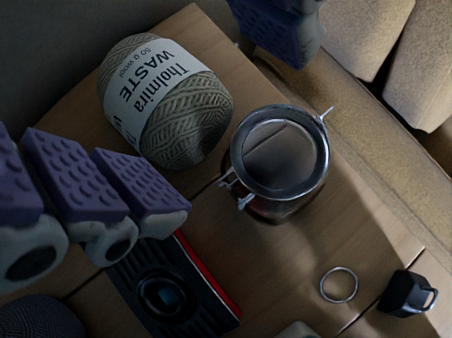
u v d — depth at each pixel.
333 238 0.250
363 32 0.387
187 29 0.306
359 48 0.415
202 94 0.205
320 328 0.219
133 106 0.194
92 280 0.204
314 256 0.243
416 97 0.421
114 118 0.206
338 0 0.383
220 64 0.296
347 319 0.224
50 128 0.248
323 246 0.247
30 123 0.264
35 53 0.215
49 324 0.153
